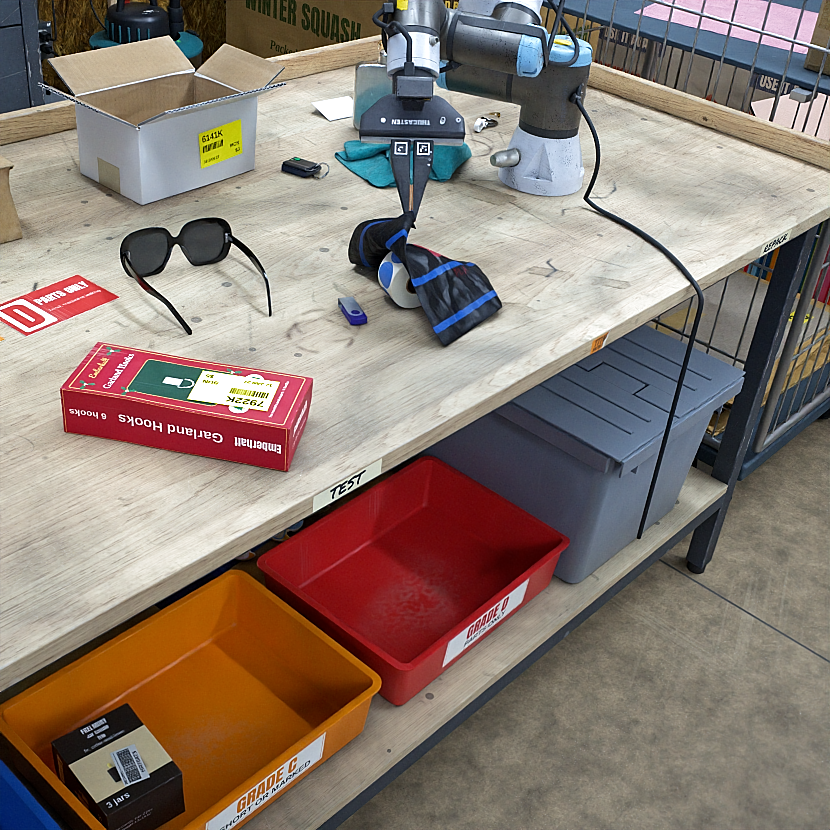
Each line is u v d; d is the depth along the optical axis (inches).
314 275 53.85
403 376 47.09
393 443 43.04
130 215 57.43
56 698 58.45
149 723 60.83
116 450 41.08
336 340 49.01
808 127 126.01
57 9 138.02
